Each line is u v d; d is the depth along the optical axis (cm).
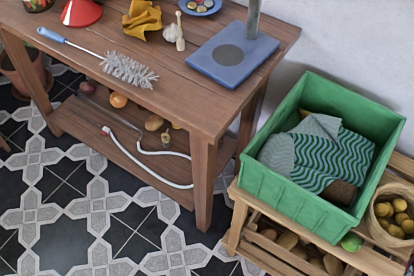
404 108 96.0
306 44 100.3
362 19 85.5
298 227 91.0
